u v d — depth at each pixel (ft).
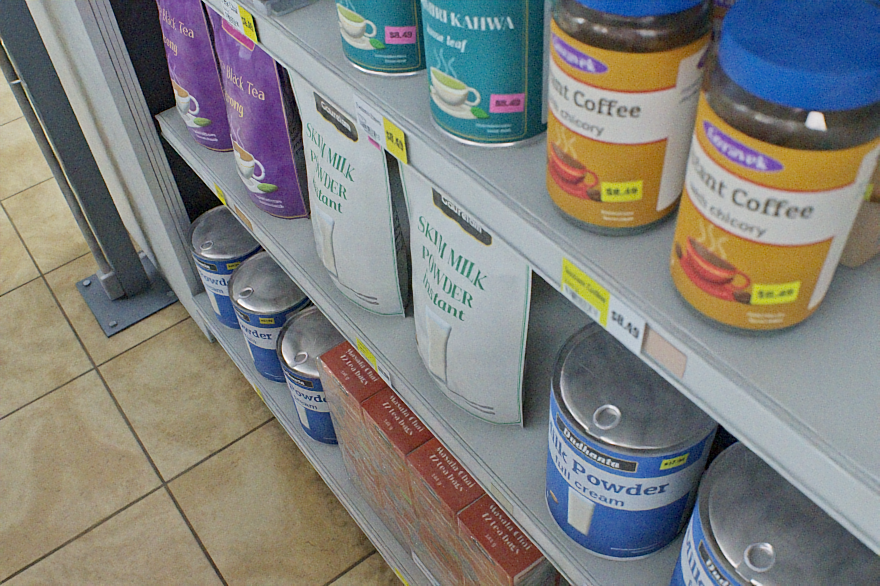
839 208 1.149
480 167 1.696
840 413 1.247
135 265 5.141
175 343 5.002
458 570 3.032
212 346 4.969
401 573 3.492
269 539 4.092
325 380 3.565
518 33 1.543
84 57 3.811
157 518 4.204
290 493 4.262
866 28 1.069
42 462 4.472
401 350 2.826
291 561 4.007
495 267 2.141
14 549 4.123
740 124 1.108
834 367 1.305
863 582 1.654
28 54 4.024
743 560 1.704
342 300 2.999
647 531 2.158
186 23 3.214
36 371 4.914
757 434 1.322
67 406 4.723
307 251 3.184
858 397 1.264
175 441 4.519
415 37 1.865
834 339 1.343
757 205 1.152
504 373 2.404
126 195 4.909
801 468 1.272
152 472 4.392
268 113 2.944
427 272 2.396
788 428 1.239
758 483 1.823
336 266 2.863
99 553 4.087
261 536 4.106
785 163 1.088
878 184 1.367
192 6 3.145
